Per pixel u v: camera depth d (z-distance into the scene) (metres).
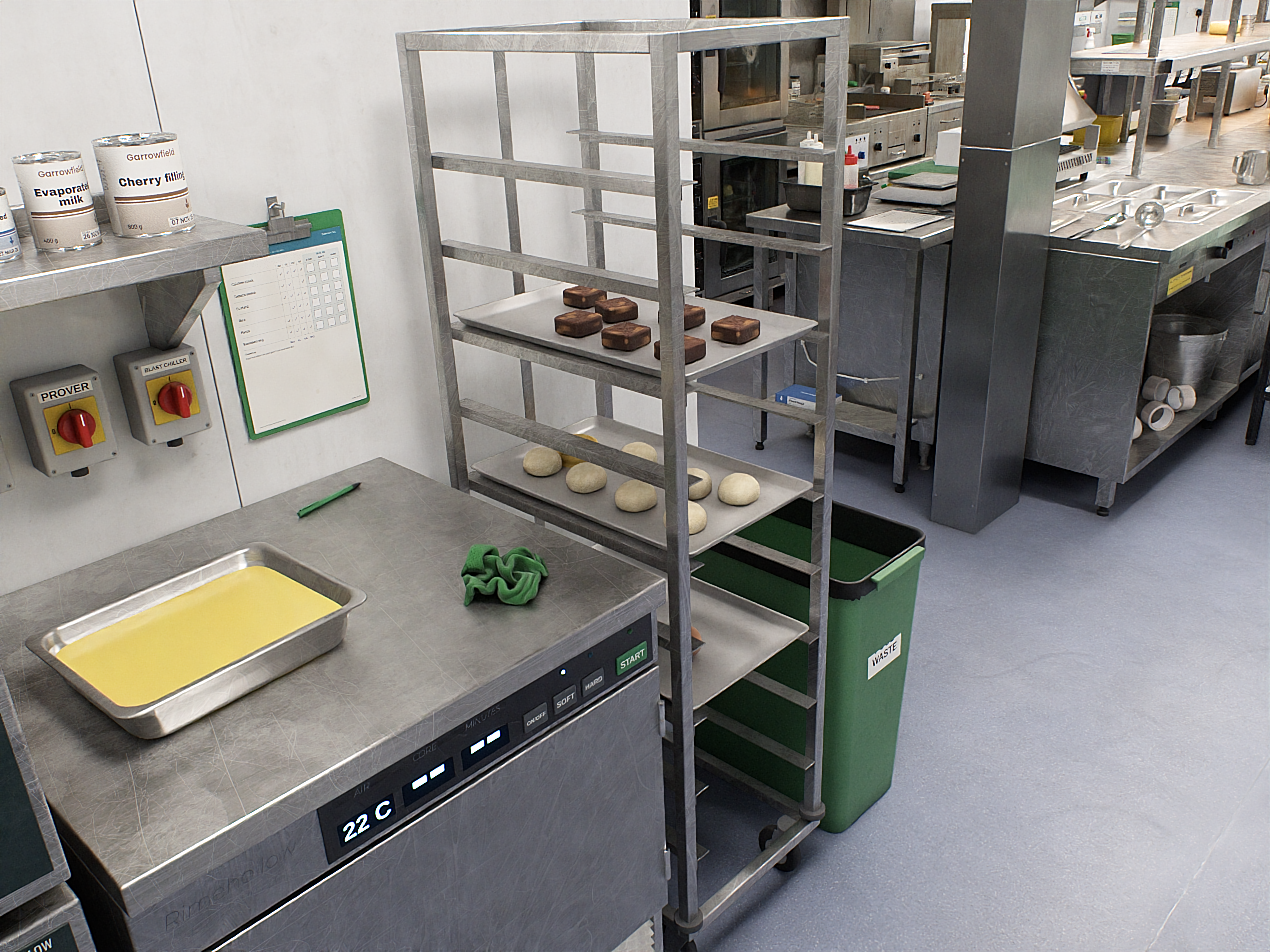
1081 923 2.070
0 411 1.484
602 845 1.599
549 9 1.976
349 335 1.839
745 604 2.034
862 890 2.165
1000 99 2.987
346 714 1.256
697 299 1.868
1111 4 9.977
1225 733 2.562
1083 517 3.592
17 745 0.932
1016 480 3.645
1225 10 9.372
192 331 1.650
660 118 1.335
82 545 1.613
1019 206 3.132
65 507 1.581
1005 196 3.067
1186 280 3.376
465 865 1.390
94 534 1.622
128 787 1.154
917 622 3.050
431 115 1.854
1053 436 3.575
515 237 1.905
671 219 1.382
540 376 2.198
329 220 1.757
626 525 1.754
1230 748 2.513
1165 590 3.156
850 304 3.915
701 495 1.826
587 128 1.936
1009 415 3.464
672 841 1.889
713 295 5.314
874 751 2.302
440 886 1.366
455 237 1.957
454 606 1.468
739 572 2.204
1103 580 3.220
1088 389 3.440
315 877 1.218
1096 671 2.806
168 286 1.491
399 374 1.946
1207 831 2.276
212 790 1.144
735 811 2.384
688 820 1.791
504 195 2.012
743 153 1.717
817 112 6.441
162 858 1.056
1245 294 4.033
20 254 1.314
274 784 1.149
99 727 1.251
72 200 1.326
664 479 1.548
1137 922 2.067
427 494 1.799
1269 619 2.997
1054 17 2.986
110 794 1.144
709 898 2.161
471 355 2.054
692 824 1.803
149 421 1.574
